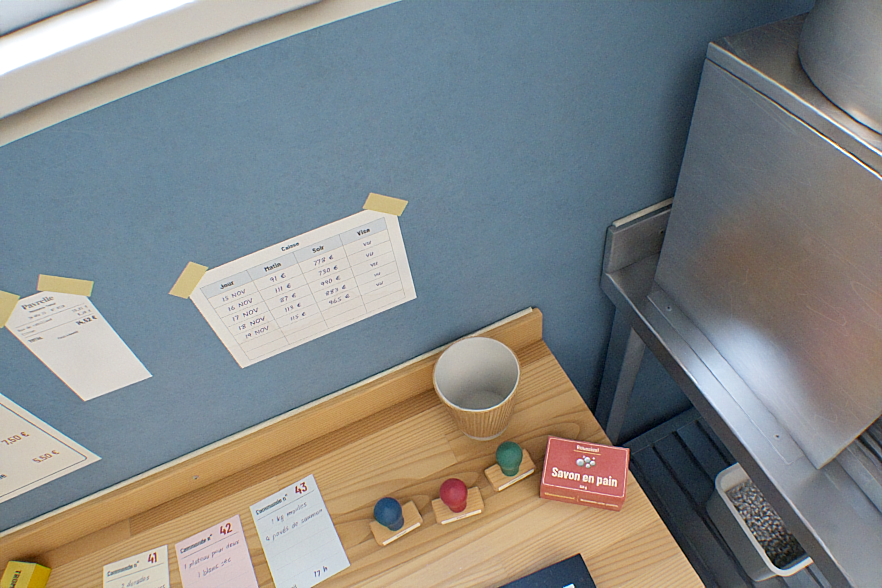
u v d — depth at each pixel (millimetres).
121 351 512
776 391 564
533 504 642
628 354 825
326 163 464
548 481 613
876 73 351
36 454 559
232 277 507
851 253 410
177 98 374
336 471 699
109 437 590
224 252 485
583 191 624
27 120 340
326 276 555
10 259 401
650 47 514
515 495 652
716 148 514
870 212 380
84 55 308
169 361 548
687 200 590
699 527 1121
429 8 404
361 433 728
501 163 545
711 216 562
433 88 455
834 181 400
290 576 620
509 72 473
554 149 560
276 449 710
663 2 481
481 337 667
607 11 466
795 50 444
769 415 585
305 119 428
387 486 679
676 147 636
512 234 627
